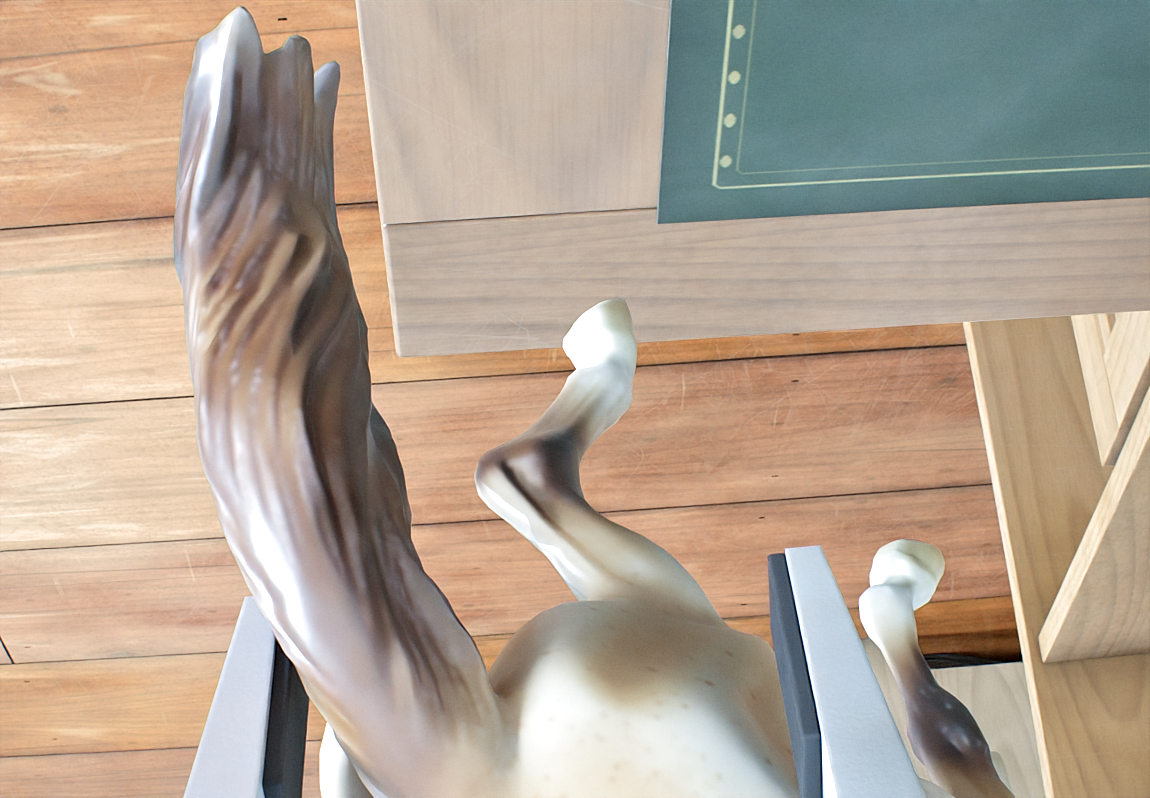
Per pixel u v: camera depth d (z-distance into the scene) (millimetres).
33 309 1917
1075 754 1450
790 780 245
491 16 427
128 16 1598
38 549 2303
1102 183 488
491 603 2493
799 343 2064
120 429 2104
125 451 2141
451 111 451
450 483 2246
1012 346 1596
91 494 2209
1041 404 1574
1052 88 457
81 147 1726
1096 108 464
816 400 2159
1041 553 1519
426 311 515
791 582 252
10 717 2680
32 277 1875
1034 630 1492
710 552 2425
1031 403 1574
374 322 1978
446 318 518
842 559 2467
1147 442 1219
